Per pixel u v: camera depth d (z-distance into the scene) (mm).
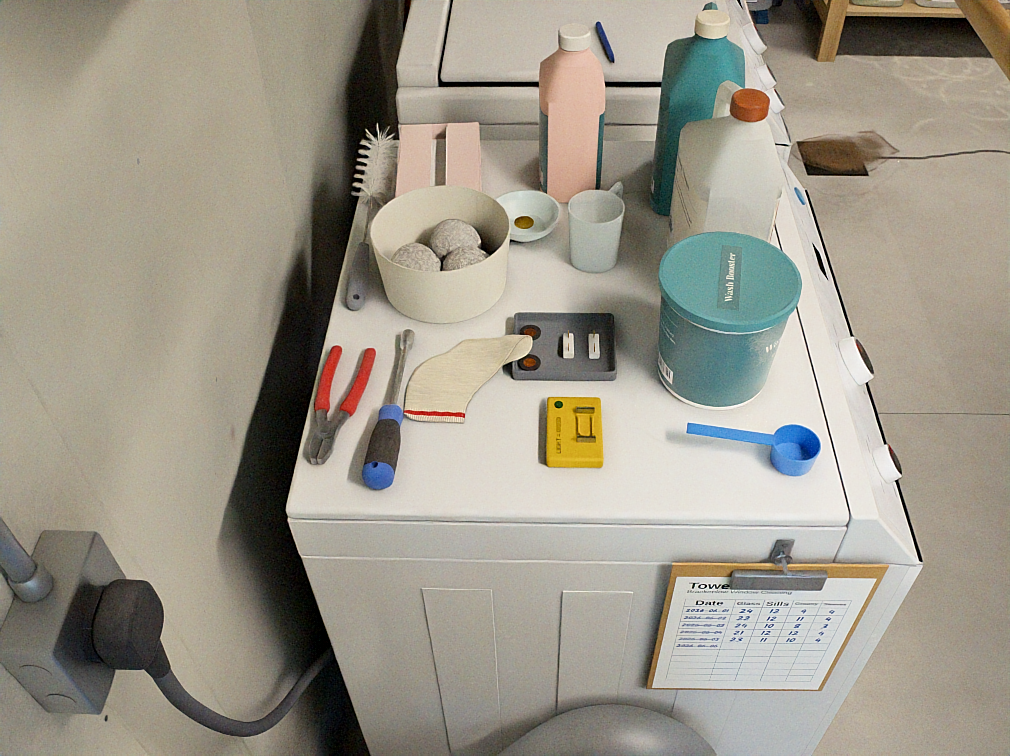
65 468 735
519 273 1197
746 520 941
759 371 996
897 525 981
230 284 1125
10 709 653
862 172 2957
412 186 1230
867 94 3283
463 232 1157
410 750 1420
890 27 3629
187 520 994
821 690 1199
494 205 1162
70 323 740
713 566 983
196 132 1006
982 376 2344
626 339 1112
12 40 647
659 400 1045
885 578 1015
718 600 1034
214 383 1074
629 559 1000
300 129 1444
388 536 982
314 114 1531
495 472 980
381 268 1117
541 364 1082
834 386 1054
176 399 961
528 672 1208
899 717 1747
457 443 1008
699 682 1188
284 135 1355
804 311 1139
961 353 2400
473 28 1616
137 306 865
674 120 1162
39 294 692
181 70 960
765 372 1011
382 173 1355
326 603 1091
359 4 1885
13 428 660
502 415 1034
